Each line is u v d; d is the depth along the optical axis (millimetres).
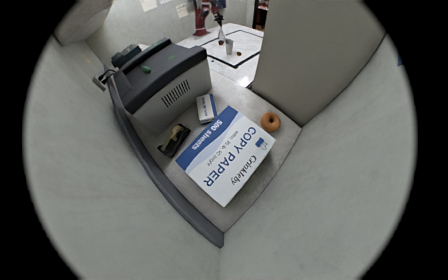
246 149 357
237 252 185
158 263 97
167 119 478
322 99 304
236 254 179
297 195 192
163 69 321
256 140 365
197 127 504
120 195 164
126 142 372
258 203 345
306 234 95
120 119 436
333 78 217
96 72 457
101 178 144
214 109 478
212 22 1604
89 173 119
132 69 412
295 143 444
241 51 997
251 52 988
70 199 50
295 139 460
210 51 1019
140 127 525
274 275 69
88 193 92
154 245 129
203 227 291
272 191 325
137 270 59
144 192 250
